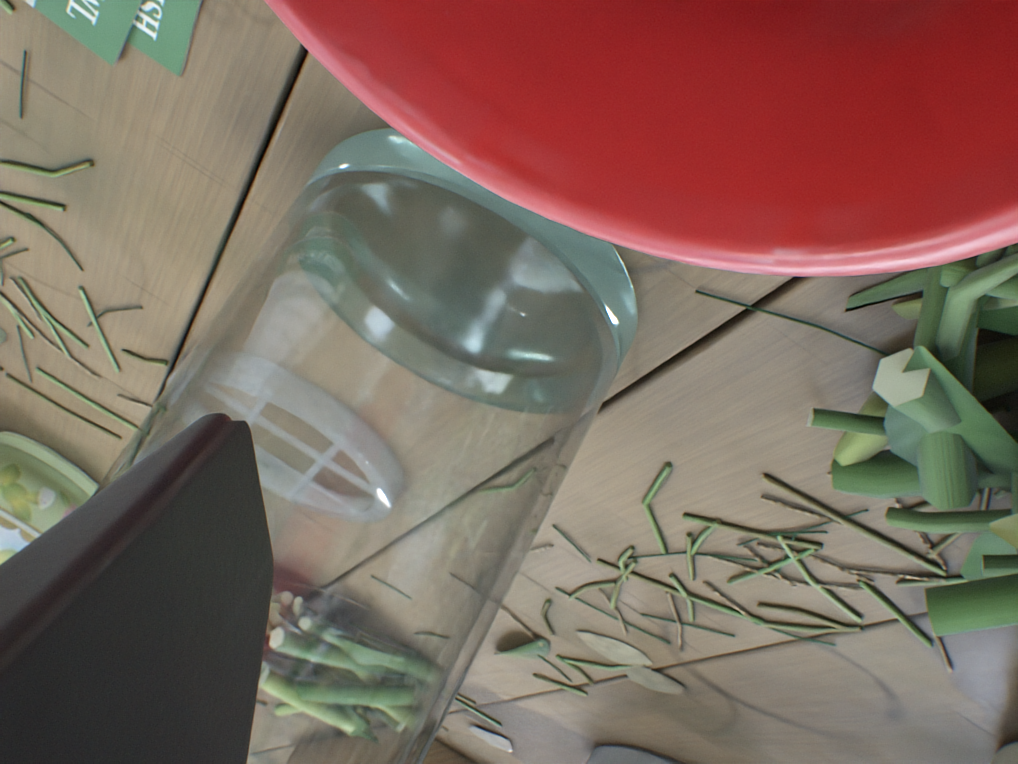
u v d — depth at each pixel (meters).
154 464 0.070
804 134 0.146
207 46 0.326
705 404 0.361
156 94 0.357
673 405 0.370
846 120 0.144
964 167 0.129
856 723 0.514
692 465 0.395
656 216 0.149
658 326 0.339
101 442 0.671
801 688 0.509
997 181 0.124
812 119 0.147
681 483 0.409
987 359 0.278
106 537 0.063
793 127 0.148
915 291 0.279
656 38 0.158
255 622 0.079
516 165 0.152
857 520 0.377
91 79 0.366
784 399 0.341
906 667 0.447
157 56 0.338
